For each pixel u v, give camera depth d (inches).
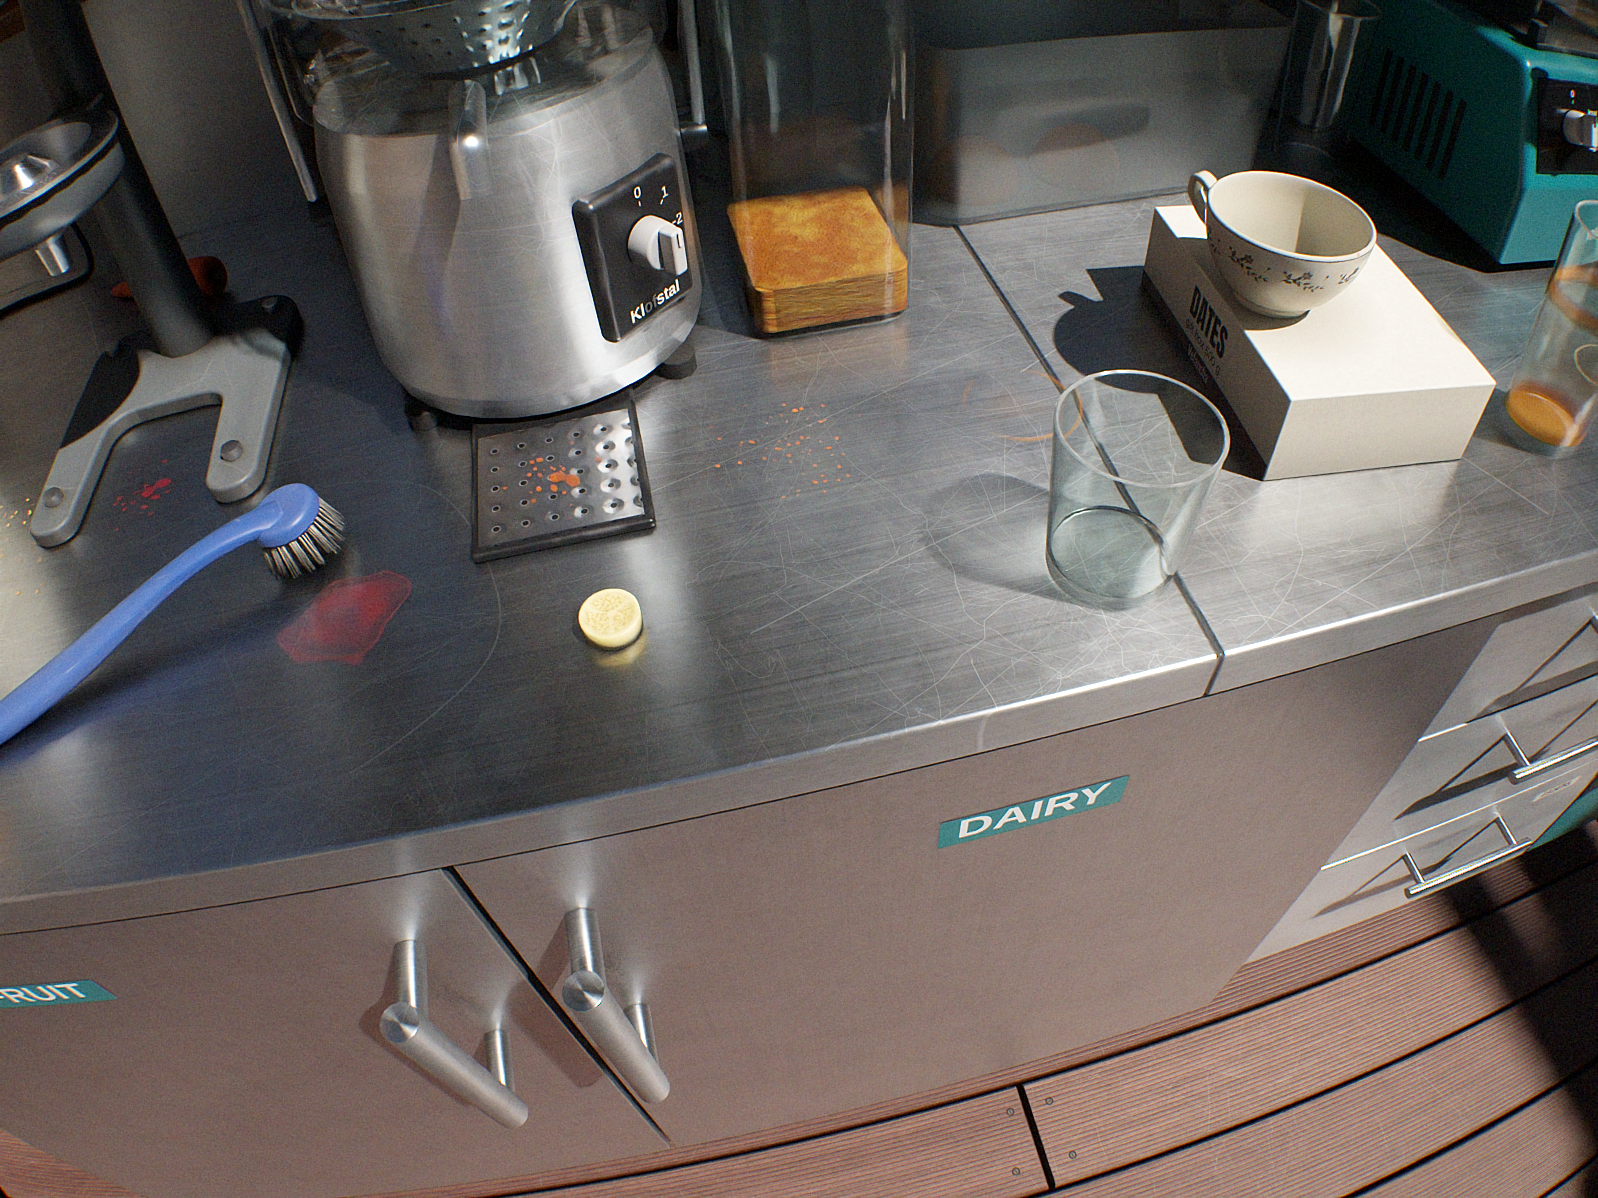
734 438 23.32
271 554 21.44
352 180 19.47
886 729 18.10
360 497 22.76
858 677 18.86
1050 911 27.05
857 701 18.52
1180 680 18.97
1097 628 19.30
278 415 25.04
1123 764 21.38
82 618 20.78
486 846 17.83
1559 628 25.01
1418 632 20.13
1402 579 19.66
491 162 17.28
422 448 23.75
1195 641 18.97
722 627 19.78
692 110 22.97
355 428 24.43
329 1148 31.38
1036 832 22.88
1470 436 21.32
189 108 29.37
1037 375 24.32
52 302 30.61
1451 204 27.81
